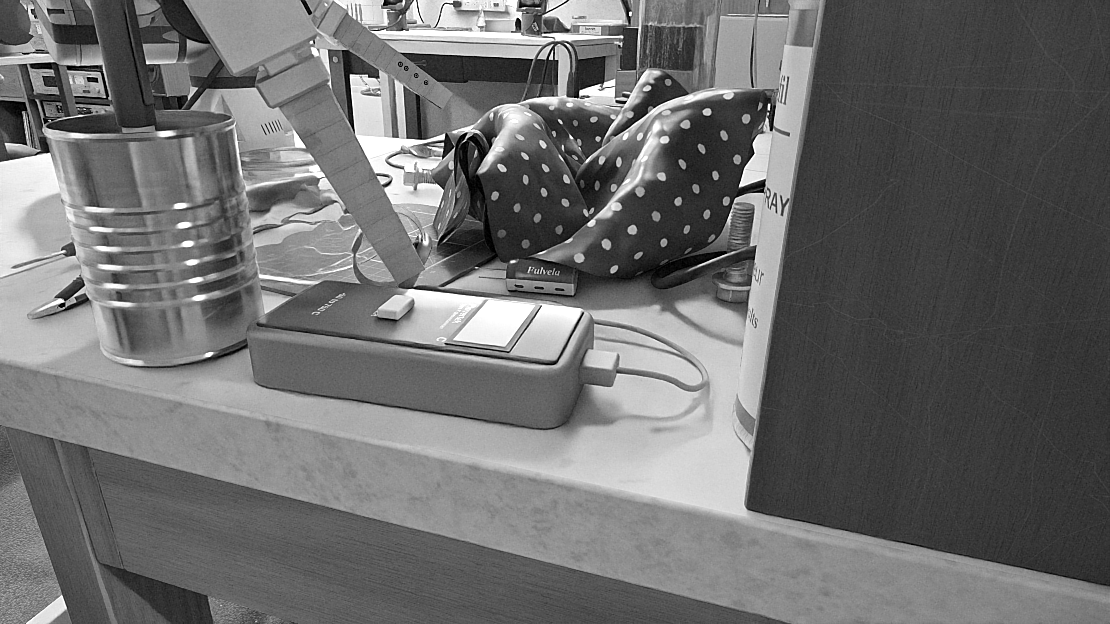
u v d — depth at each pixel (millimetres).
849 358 182
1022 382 171
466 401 249
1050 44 144
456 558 293
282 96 273
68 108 2055
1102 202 152
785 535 203
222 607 1174
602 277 394
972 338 171
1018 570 189
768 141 843
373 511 253
